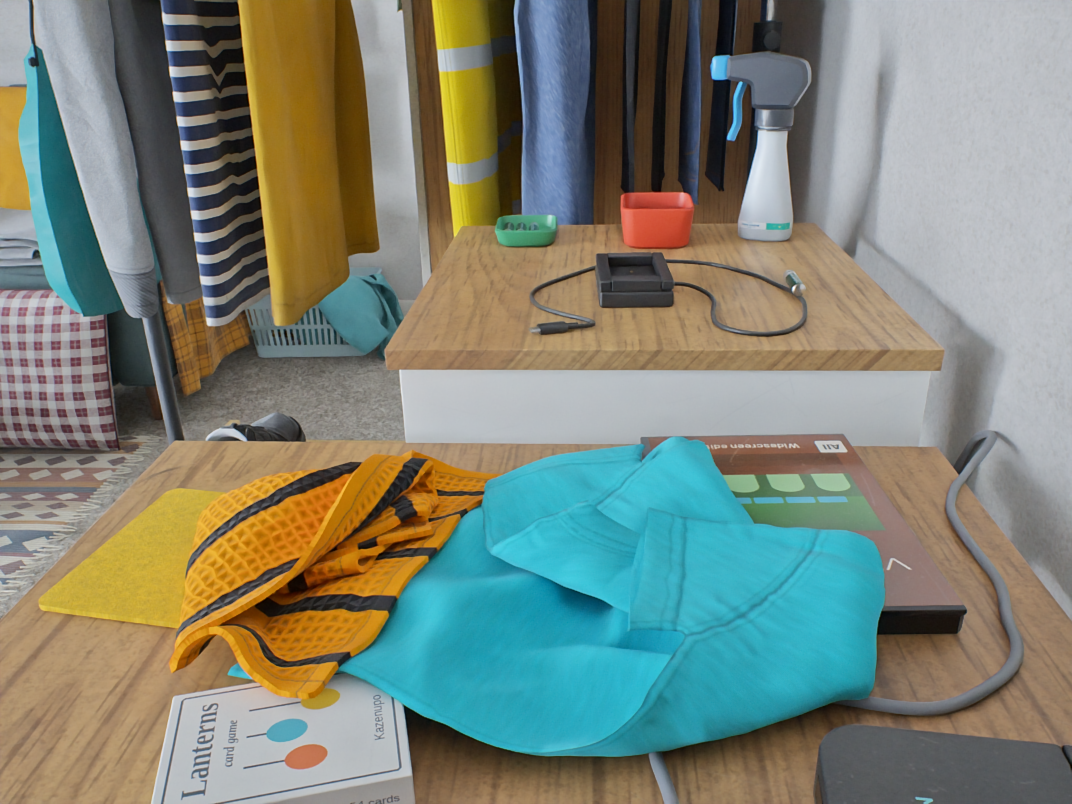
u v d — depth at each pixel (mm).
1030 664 401
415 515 475
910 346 605
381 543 462
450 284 769
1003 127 613
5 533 1926
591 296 727
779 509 502
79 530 1939
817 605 391
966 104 674
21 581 1762
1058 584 538
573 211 1001
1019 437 588
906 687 389
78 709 388
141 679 405
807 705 356
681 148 1198
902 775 315
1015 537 593
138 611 446
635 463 510
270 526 459
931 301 743
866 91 924
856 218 957
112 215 1041
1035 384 567
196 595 425
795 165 1250
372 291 2756
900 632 422
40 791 347
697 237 904
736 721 352
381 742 340
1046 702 379
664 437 589
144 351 2321
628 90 1029
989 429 633
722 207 1501
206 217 1034
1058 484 538
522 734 355
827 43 1080
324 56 1174
